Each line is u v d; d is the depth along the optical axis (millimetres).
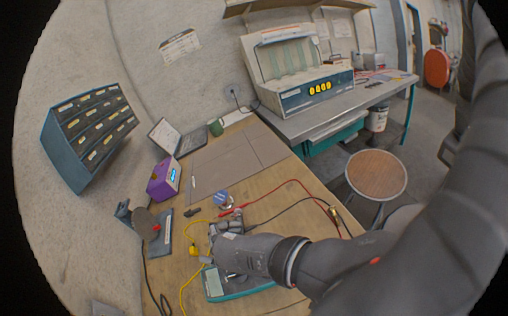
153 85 788
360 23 1030
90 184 246
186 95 936
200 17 667
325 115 677
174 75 824
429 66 1693
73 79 166
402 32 1281
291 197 399
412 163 1147
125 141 537
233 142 725
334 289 53
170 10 540
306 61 912
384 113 1144
